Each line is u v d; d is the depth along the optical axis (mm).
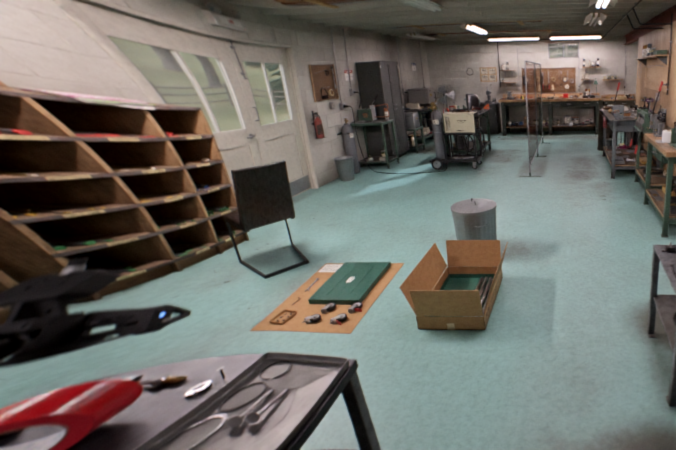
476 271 3071
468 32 8019
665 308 2175
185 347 2355
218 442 797
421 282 2632
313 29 5442
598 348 2277
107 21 3560
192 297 2867
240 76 4321
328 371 953
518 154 7718
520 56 10022
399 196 5194
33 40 3245
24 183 3023
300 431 790
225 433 811
